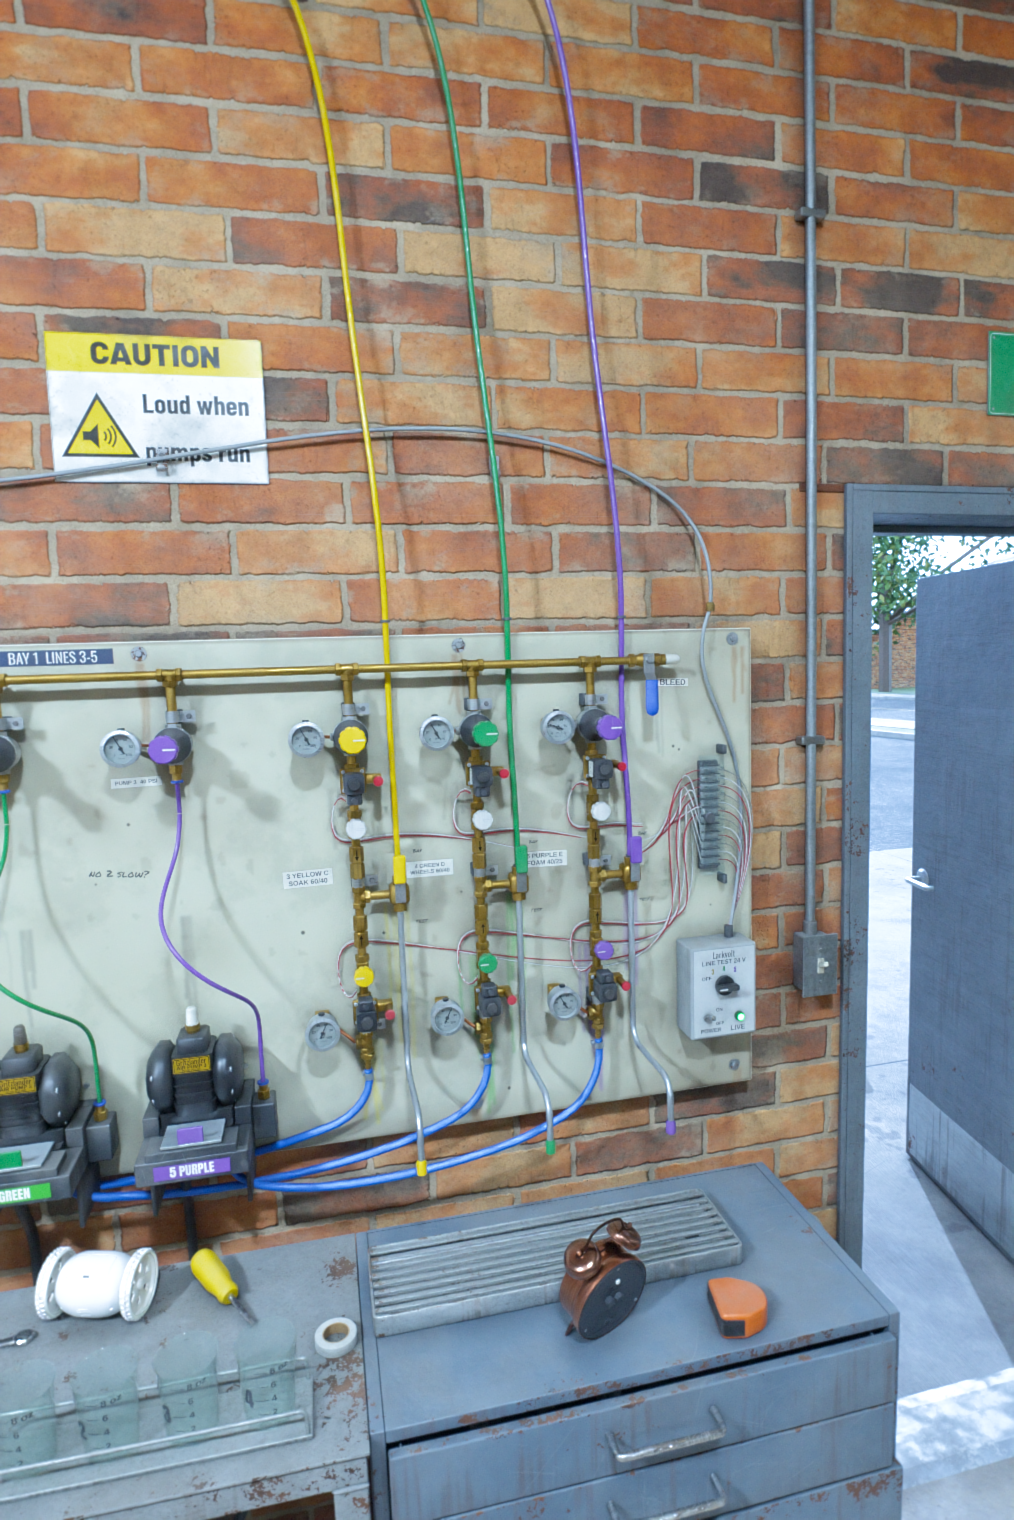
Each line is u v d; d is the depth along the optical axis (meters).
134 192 1.213
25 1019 1.244
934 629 2.687
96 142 1.196
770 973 1.574
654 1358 1.091
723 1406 1.078
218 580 1.290
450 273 1.325
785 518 1.494
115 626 1.264
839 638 1.540
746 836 1.478
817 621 1.527
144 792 1.252
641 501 1.431
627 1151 1.541
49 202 1.190
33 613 1.237
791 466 1.487
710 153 1.401
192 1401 0.962
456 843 1.367
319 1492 0.963
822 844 1.573
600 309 1.384
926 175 1.494
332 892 1.330
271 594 1.310
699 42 1.379
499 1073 1.422
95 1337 1.151
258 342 1.268
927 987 2.809
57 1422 1.017
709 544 1.466
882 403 1.516
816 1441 1.118
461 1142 1.467
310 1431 0.991
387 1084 1.379
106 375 1.225
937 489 1.544
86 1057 1.269
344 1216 1.431
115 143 1.202
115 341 1.224
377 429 1.303
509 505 1.381
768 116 1.418
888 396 1.517
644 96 1.367
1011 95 1.517
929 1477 1.792
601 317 1.386
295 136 1.255
